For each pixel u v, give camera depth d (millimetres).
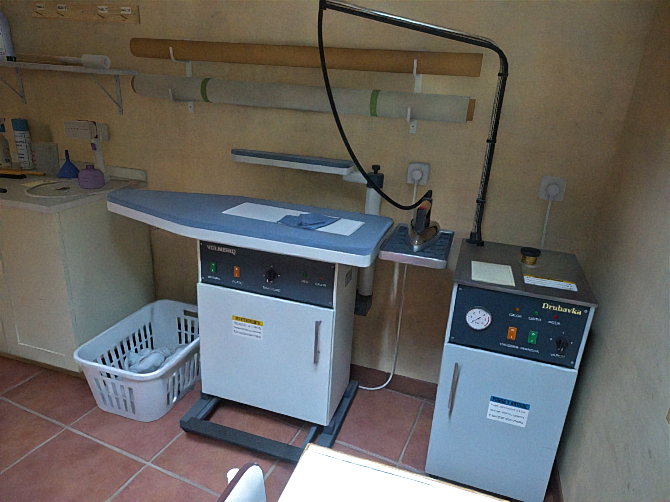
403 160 1882
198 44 1902
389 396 2193
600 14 1538
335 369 1811
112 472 1706
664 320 1044
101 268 2101
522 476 1590
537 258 1680
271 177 2086
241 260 1722
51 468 1711
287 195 2090
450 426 1615
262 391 1868
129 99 2183
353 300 1922
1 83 2381
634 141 1467
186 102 2098
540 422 1506
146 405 1899
